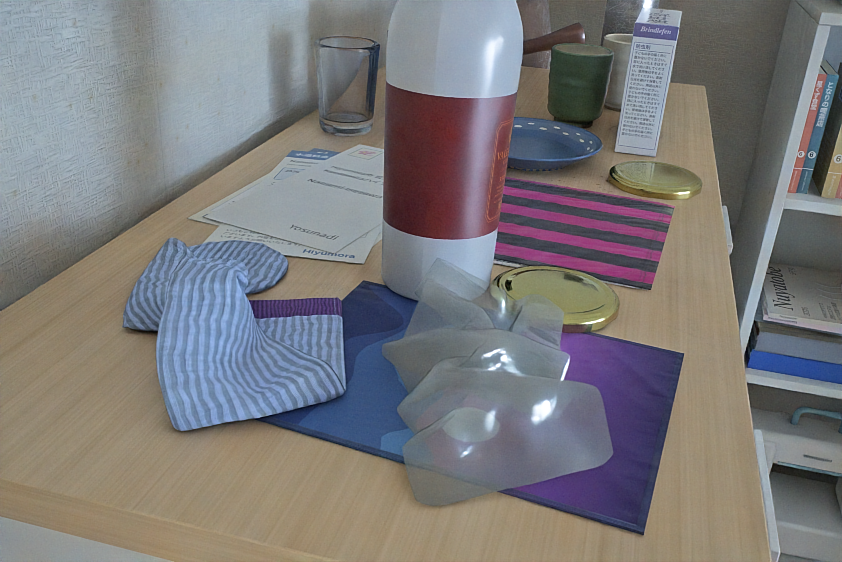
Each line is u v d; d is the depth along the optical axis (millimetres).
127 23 629
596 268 605
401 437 416
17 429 409
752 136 1502
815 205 1217
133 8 633
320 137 863
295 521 362
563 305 528
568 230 667
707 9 1434
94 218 629
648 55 822
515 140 867
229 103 806
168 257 551
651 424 437
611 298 544
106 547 393
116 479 380
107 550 394
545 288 549
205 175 784
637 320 543
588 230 669
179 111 721
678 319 547
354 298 545
